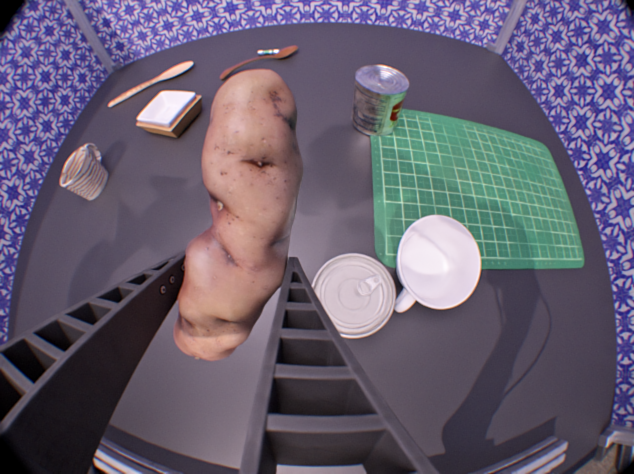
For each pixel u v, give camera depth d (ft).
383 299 0.677
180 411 0.743
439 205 1.064
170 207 1.085
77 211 1.101
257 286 0.284
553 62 1.136
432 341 0.860
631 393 0.453
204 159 0.247
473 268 0.784
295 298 0.263
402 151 1.177
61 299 0.885
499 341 0.839
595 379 0.675
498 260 0.964
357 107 1.106
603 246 0.980
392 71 1.018
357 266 0.712
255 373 0.824
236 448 0.698
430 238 0.944
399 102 1.012
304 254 0.996
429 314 0.900
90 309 0.169
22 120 0.845
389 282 0.696
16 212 0.960
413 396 0.782
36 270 0.941
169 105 1.288
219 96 0.242
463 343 0.849
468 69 1.571
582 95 0.961
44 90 0.992
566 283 0.911
